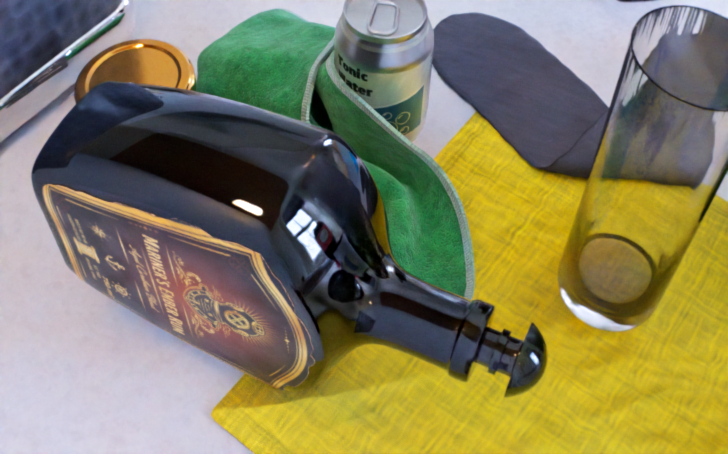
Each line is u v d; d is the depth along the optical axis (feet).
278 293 1.049
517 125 1.654
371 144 1.550
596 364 1.367
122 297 1.283
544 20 1.851
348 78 1.472
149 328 1.404
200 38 1.807
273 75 1.590
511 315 1.420
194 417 1.314
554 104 1.688
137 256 1.147
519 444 1.288
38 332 1.396
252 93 1.598
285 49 1.609
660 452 1.277
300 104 1.527
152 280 1.182
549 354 1.378
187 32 1.819
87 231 1.169
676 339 1.392
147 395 1.334
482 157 1.616
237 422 1.307
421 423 1.309
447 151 1.624
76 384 1.342
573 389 1.341
